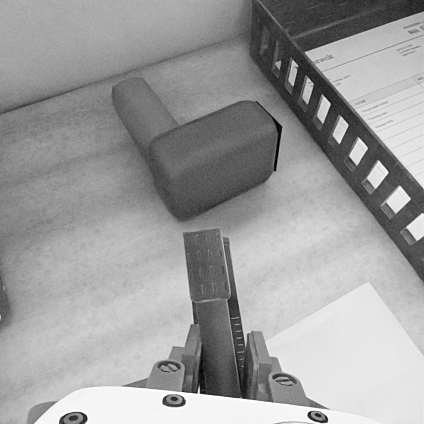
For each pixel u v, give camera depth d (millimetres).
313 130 318
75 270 269
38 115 339
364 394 231
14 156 317
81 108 343
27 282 265
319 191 301
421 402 229
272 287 264
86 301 259
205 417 88
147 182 305
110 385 234
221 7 358
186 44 376
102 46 336
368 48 376
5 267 270
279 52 374
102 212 292
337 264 272
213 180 250
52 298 260
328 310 256
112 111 342
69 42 318
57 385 234
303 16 368
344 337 247
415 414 226
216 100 348
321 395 231
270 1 336
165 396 96
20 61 312
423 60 368
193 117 338
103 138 327
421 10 408
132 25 332
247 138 241
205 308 158
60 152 319
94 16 309
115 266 271
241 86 357
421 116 333
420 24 395
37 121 336
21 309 256
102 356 242
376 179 301
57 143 324
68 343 246
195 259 164
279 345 245
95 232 284
